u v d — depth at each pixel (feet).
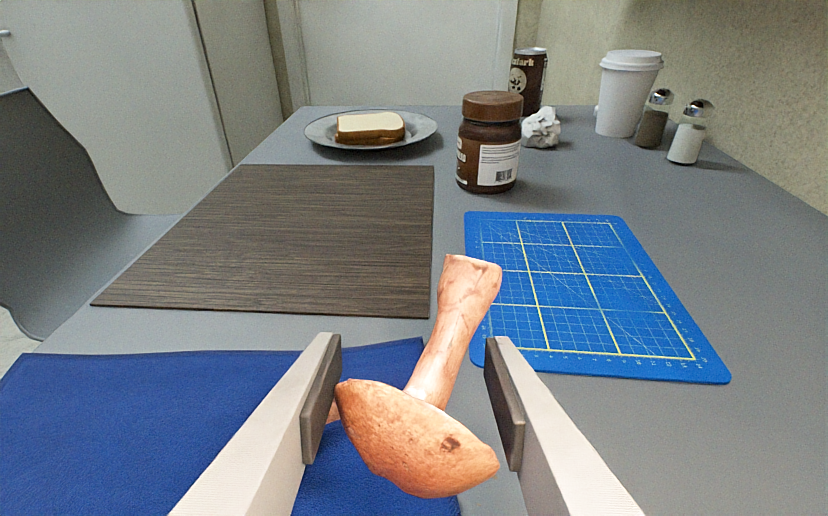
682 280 1.252
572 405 0.898
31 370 1.004
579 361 0.987
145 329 1.131
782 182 1.785
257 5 6.140
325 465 0.793
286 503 0.225
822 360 0.984
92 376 0.986
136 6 4.456
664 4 2.764
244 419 0.882
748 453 0.799
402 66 6.978
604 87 2.282
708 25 2.305
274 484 0.205
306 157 2.216
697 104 1.864
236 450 0.206
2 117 2.630
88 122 5.210
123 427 0.873
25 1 4.524
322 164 2.125
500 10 6.338
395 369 0.981
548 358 0.997
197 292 1.247
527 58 2.471
